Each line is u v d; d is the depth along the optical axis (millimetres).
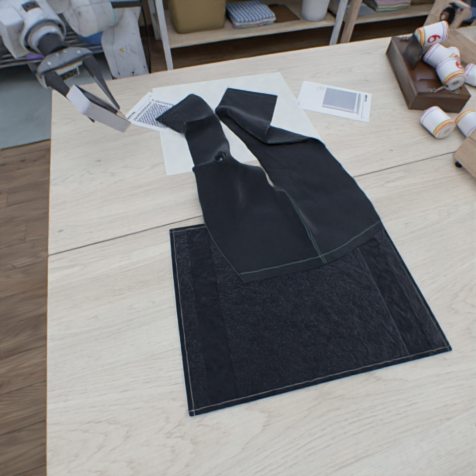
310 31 2661
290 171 692
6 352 1143
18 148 1775
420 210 641
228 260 560
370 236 592
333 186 668
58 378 453
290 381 452
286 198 619
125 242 588
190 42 2109
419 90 795
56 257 568
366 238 589
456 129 795
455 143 764
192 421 425
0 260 1361
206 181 603
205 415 430
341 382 455
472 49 934
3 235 1436
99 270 554
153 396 442
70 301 521
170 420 426
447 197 662
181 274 547
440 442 414
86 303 519
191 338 485
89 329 495
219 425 423
